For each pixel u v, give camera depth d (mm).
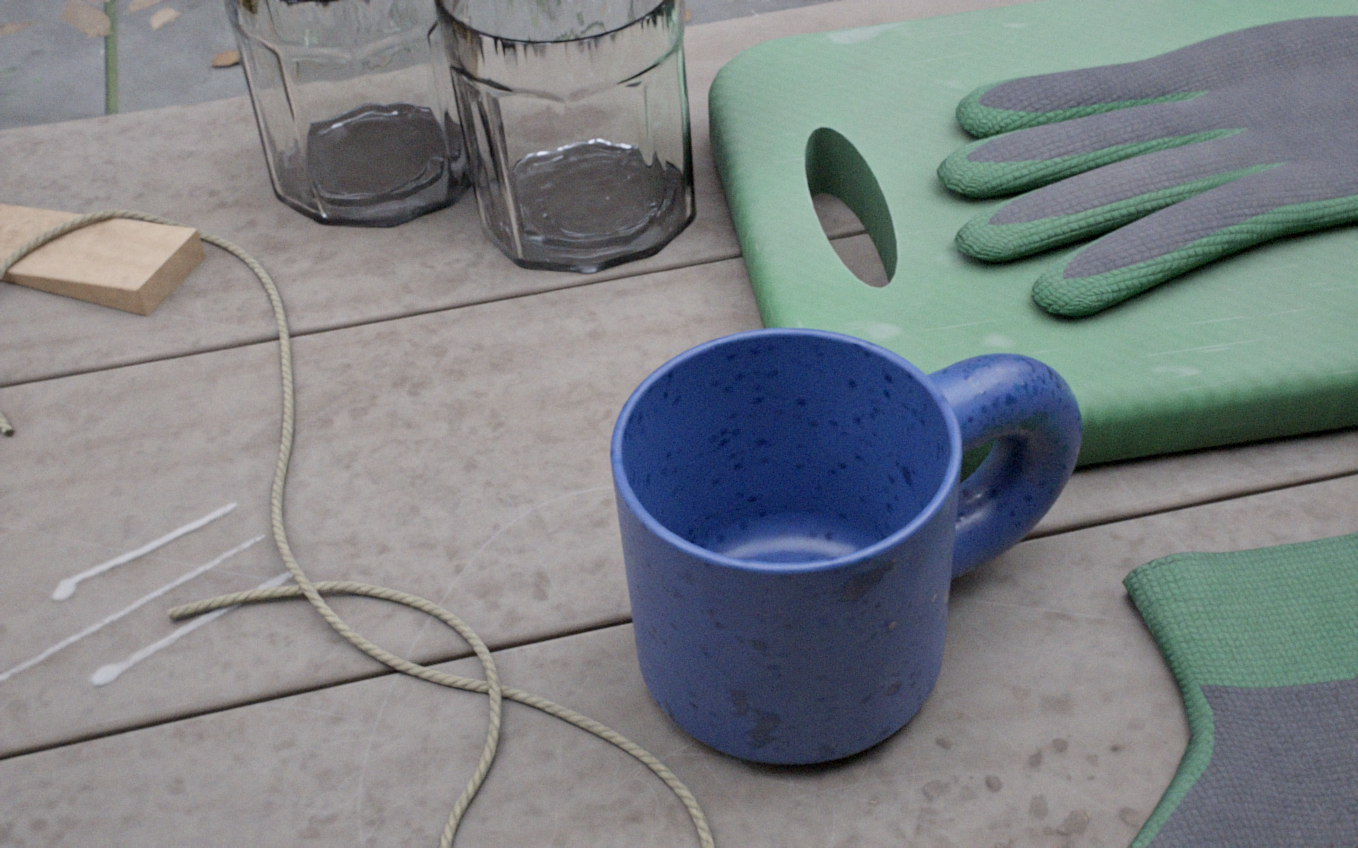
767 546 491
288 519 523
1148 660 470
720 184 633
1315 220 544
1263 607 470
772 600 398
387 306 592
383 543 514
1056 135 571
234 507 527
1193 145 566
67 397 566
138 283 587
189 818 449
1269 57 599
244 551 514
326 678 480
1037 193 553
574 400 554
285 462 536
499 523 517
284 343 576
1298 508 507
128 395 565
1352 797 428
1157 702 461
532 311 587
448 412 553
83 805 454
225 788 455
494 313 587
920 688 446
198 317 592
